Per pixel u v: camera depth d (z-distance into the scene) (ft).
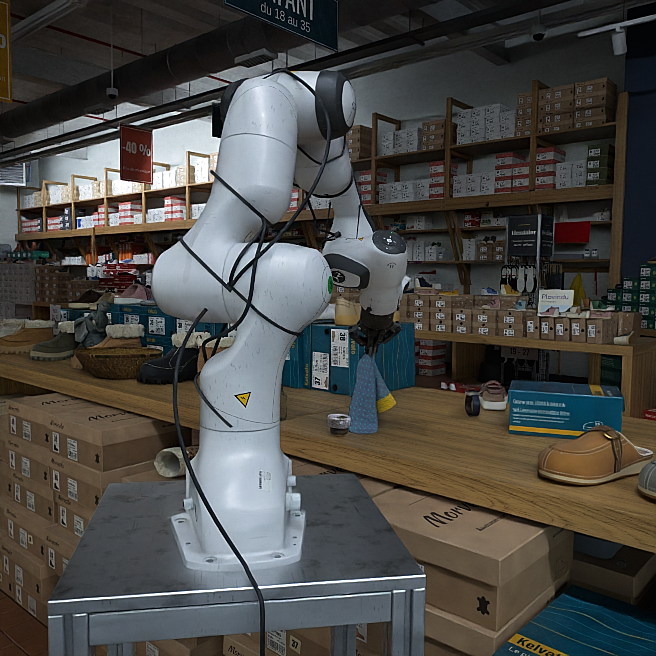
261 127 2.810
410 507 3.984
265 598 2.303
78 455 6.169
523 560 3.451
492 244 24.653
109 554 2.548
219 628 2.289
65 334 9.068
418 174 27.800
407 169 28.166
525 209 24.655
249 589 2.290
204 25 26.071
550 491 3.642
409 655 2.438
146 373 6.983
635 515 3.305
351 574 2.402
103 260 43.668
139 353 8.110
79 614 2.197
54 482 6.514
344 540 2.713
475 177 24.174
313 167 3.647
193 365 7.341
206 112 28.259
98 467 5.936
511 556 3.344
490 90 25.392
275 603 2.318
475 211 26.069
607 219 21.783
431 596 3.557
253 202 2.772
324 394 6.601
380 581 2.373
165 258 2.802
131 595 2.225
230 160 2.798
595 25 22.633
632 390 12.003
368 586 2.367
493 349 23.630
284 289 2.599
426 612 3.522
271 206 2.820
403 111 28.167
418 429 5.110
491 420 5.467
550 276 20.362
